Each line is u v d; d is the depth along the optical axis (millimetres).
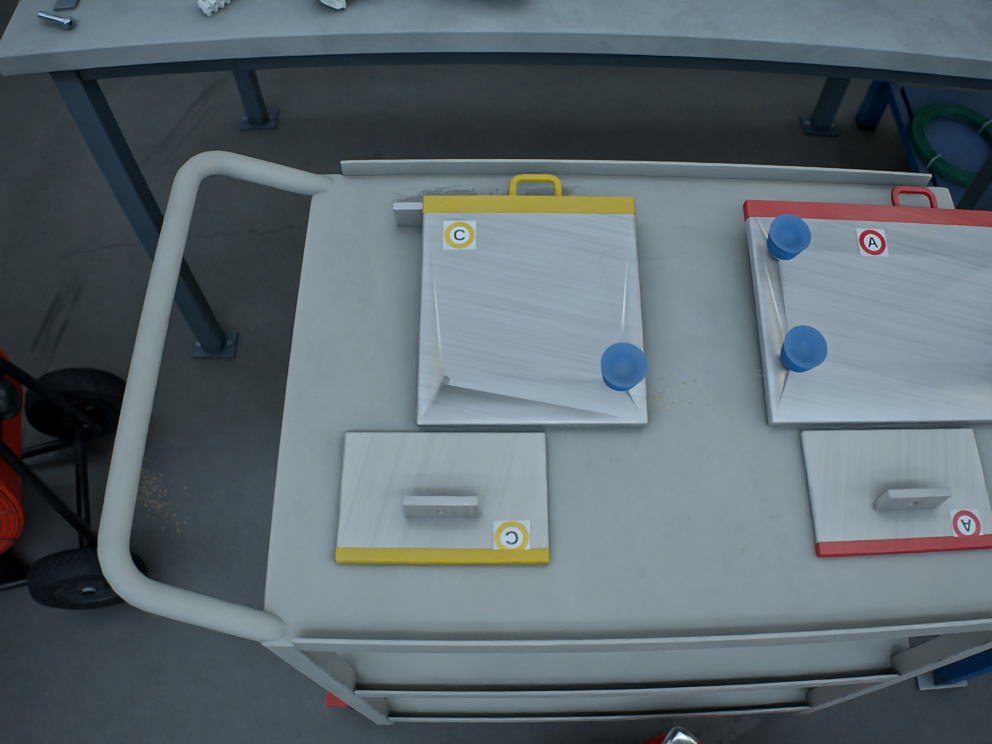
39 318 1770
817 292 792
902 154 2031
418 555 694
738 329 807
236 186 1939
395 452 735
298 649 681
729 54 1004
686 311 814
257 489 1606
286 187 855
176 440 1648
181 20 985
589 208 814
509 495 720
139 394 678
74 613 1484
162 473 1616
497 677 964
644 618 682
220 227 1884
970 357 774
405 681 959
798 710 1258
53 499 1273
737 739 1413
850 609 686
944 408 757
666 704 1252
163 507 1584
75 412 1444
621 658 976
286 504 720
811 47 988
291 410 760
